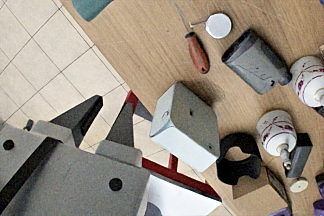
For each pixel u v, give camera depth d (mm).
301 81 362
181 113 384
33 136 115
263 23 371
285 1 343
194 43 389
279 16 359
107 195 97
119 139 137
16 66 1561
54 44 1427
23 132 116
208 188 713
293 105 447
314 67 353
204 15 380
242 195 532
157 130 366
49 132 130
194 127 384
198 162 381
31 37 1419
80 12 259
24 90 1672
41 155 104
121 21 405
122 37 422
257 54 364
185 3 374
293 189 573
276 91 436
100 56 1434
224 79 439
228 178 513
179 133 352
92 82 1547
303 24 357
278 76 378
